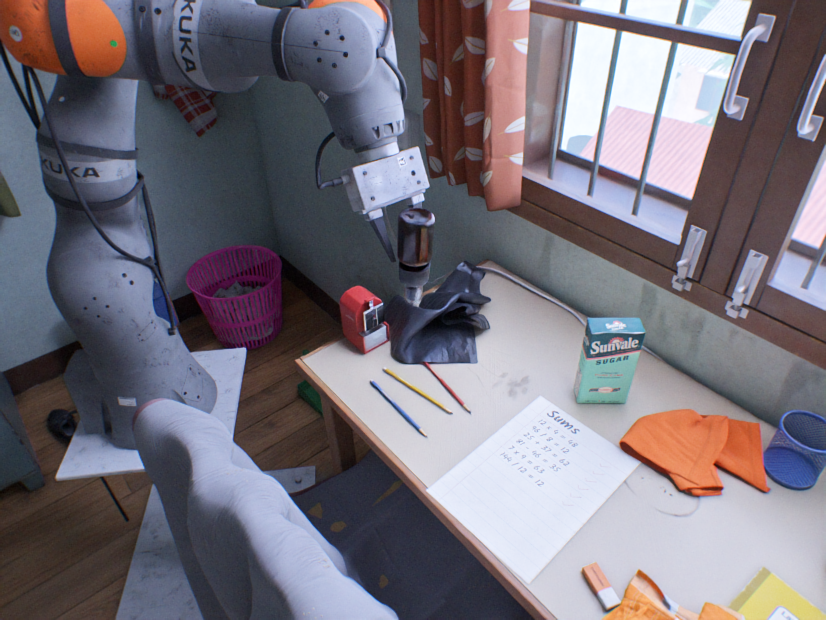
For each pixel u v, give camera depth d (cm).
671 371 114.6
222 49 75.0
